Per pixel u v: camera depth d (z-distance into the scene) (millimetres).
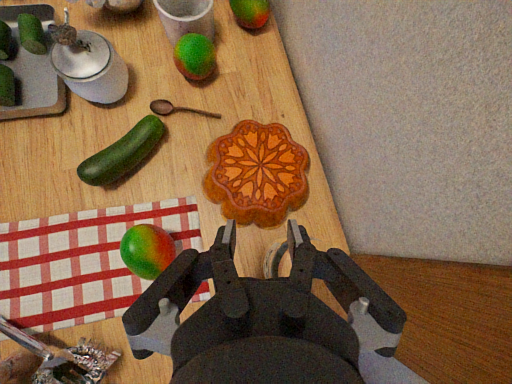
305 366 68
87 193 384
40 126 397
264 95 453
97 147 400
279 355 70
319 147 444
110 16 452
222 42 467
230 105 441
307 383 64
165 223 383
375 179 307
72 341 341
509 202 169
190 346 99
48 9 417
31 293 345
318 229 411
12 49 417
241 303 109
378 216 319
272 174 364
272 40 480
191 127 425
